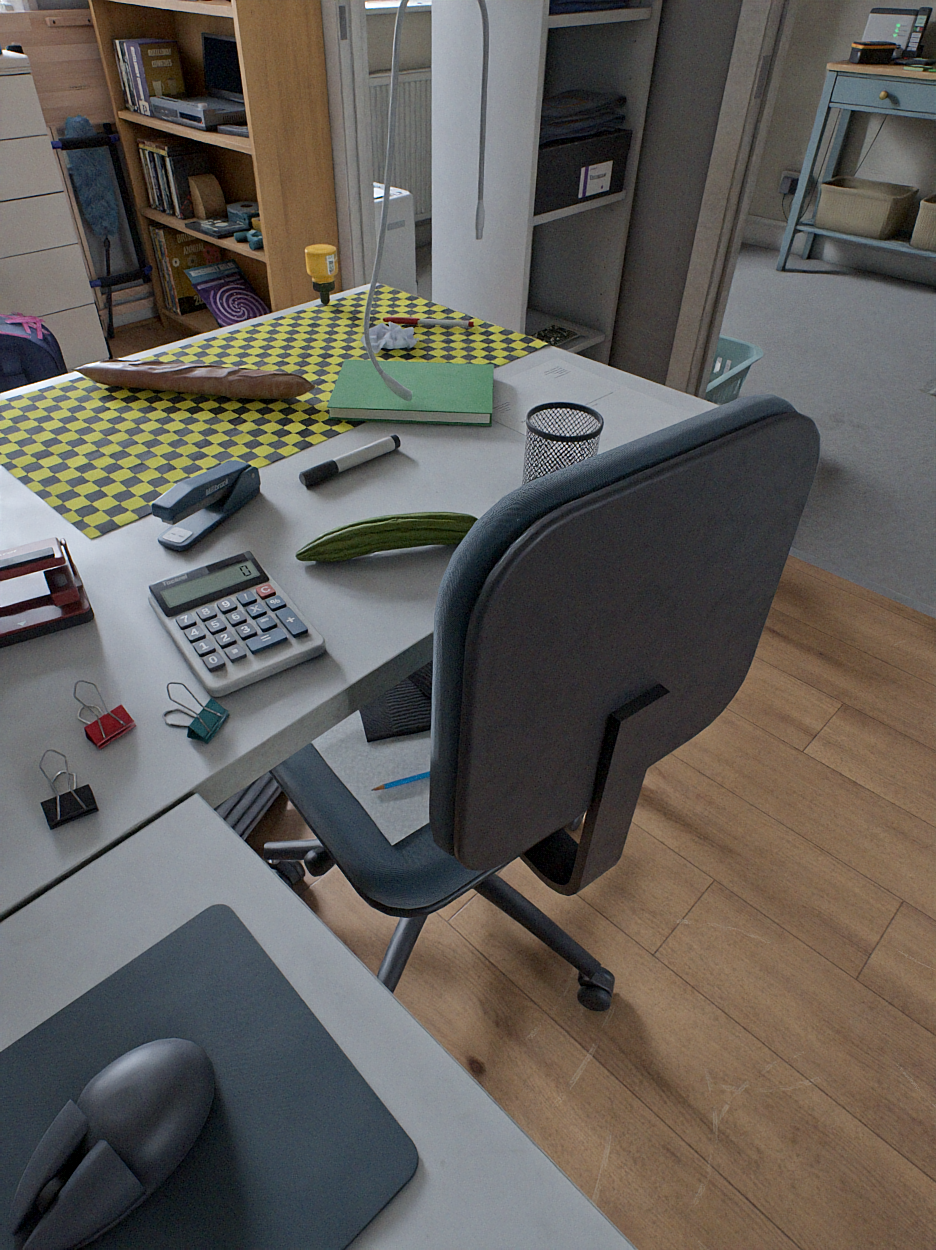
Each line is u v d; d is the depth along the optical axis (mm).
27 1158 412
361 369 1111
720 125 1695
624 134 1773
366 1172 408
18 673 679
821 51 3627
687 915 1321
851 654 1808
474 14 1546
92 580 776
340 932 1290
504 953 1267
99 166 2764
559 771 716
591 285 2059
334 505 884
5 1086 436
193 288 3088
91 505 875
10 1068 443
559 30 1818
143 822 569
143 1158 387
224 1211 395
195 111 2478
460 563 528
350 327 1278
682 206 1843
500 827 704
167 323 3206
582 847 849
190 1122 405
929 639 1851
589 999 1177
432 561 808
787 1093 1122
